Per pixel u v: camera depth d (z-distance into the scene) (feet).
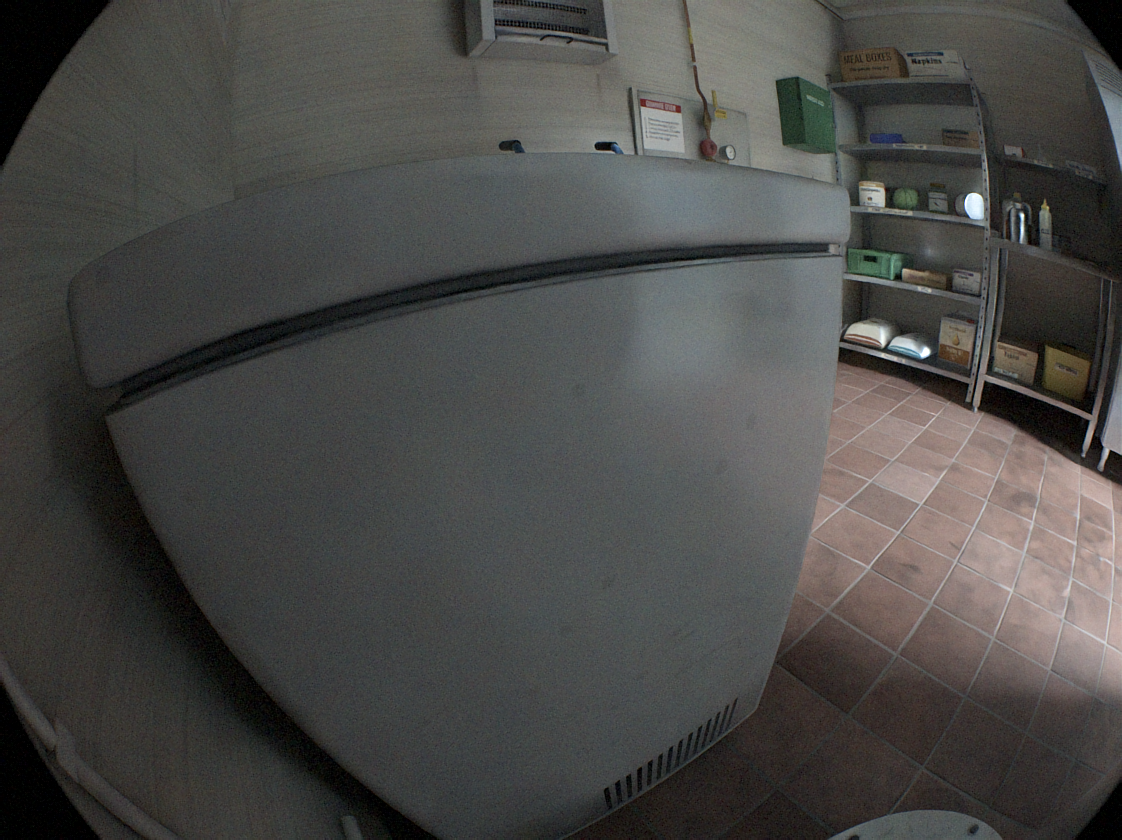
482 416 0.712
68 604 0.345
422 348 0.624
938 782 1.411
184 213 1.455
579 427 0.823
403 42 2.880
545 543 0.868
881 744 1.824
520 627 0.907
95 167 0.511
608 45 3.494
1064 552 2.556
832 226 1.078
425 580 0.745
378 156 3.250
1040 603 2.221
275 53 2.273
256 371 0.498
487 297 0.655
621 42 3.951
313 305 0.530
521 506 0.808
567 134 4.103
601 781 1.446
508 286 0.698
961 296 5.427
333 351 0.553
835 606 2.952
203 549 0.505
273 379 0.516
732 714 1.929
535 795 1.231
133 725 0.375
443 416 0.675
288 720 1.204
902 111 5.816
